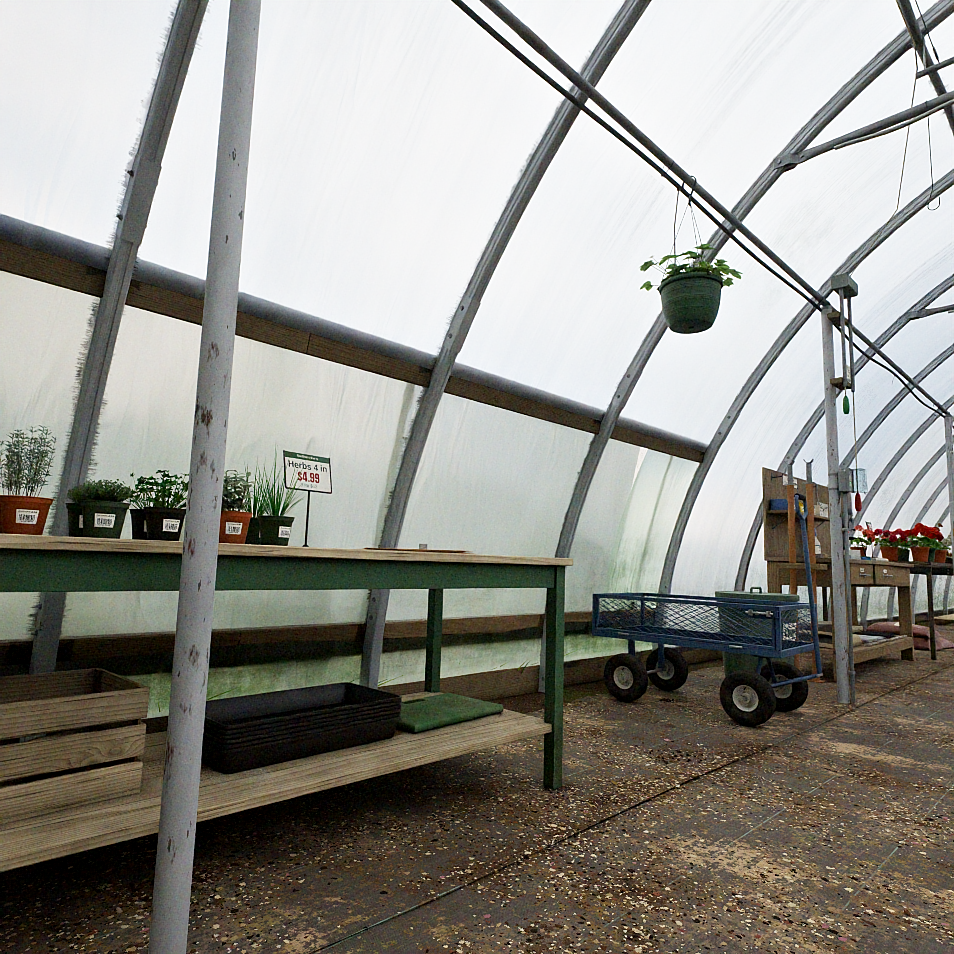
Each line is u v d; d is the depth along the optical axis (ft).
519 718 7.052
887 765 7.998
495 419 9.811
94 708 4.352
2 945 3.812
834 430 12.361
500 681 11.080
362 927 4.113
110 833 3.897
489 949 3.932
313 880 4.695
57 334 5.907
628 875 4.932
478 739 6.168
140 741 4.552
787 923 4.334
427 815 5.957
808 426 16.495
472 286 8.303
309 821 5.735
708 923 4.302
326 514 8.391
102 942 3.873
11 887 4.461
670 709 10.744
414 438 8.816
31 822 3.983
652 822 5.974
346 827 5.634
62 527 6.220
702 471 14.214
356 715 5.789
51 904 4.266
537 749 8.183
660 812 6.227
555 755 6.793
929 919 4.444
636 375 11.081
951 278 14.639
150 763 5.158
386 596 9.050
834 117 9.277
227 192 4.063
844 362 12.186
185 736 3.657
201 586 3.773
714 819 6.090
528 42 6.530
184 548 3.807
